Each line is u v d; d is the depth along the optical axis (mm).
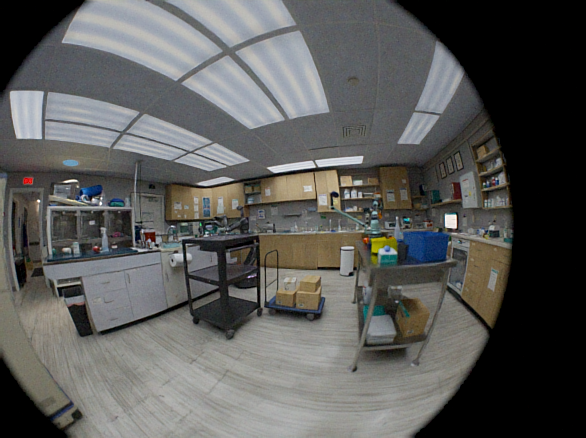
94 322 1220
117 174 3533
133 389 703
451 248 1197
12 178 1087
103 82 846
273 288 3107
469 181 735
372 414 330
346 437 247
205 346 1461
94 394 464
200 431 462
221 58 967
